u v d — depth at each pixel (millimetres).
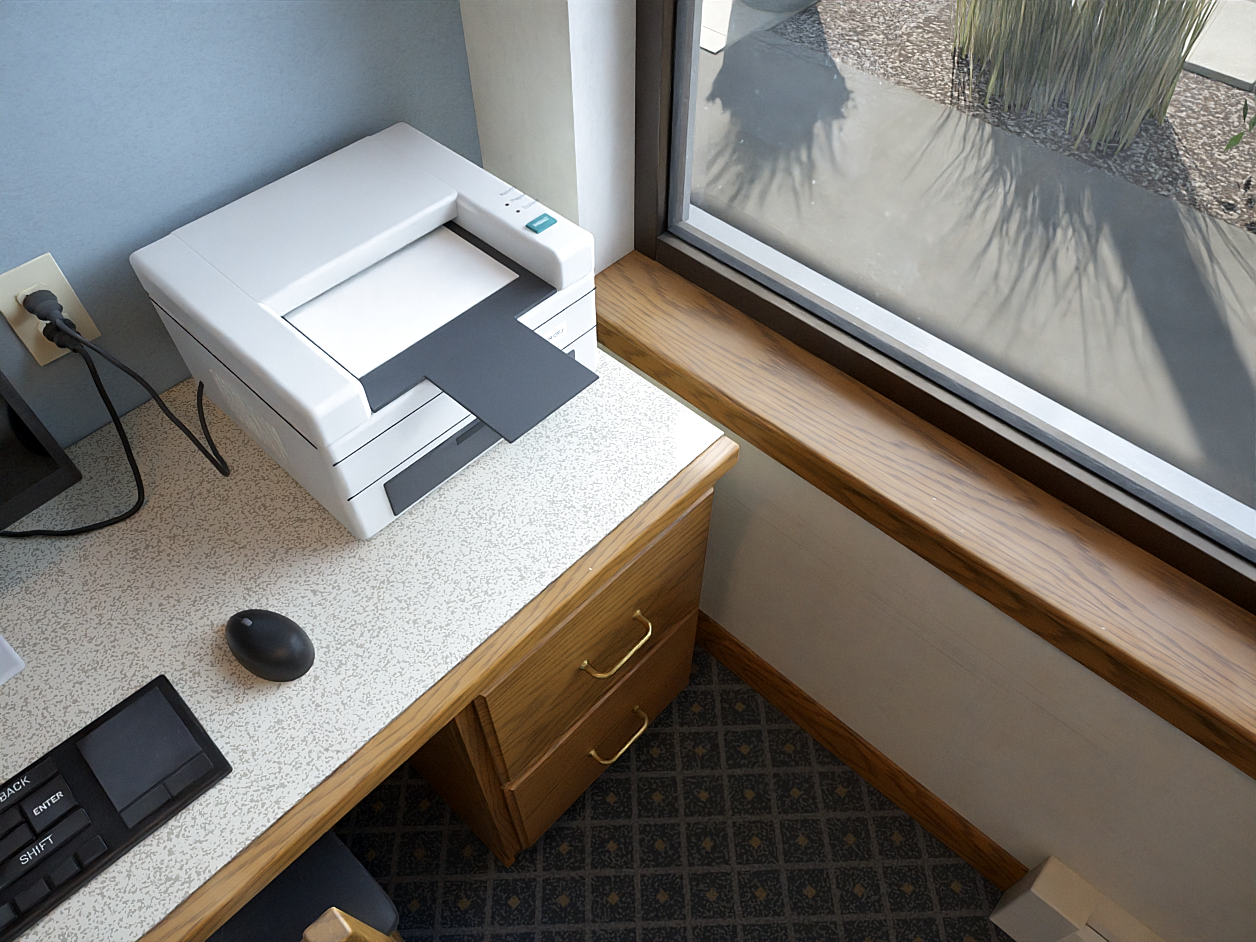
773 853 1498
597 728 1291
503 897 1454
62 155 876
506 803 1207
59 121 858
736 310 1264
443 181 1018
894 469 1087
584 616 1016
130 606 920
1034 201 2660
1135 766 1074
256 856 769
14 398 788
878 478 1078
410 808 1541
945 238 2548
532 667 985
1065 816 1237
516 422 845
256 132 1012
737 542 1426
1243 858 1036
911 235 2556
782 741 1618
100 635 899
